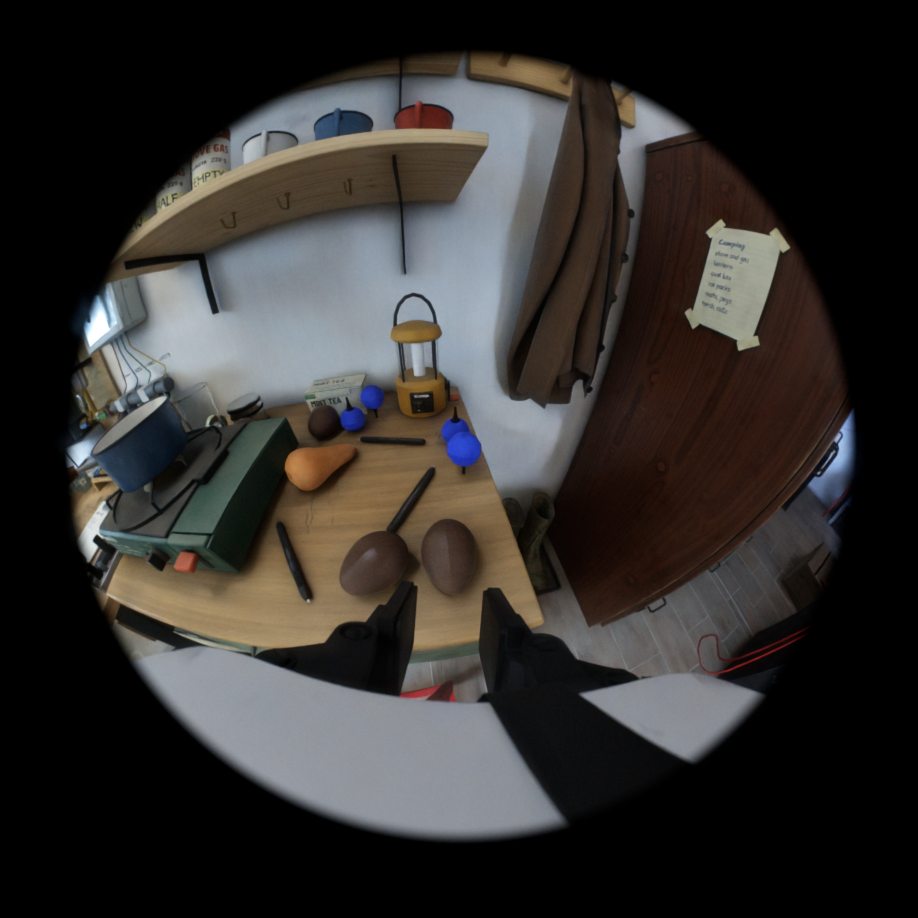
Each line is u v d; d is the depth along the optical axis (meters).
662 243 0.350
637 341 0.517
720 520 0.333
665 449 0.480
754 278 0.187
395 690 0.051
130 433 0.145
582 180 0.231
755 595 0.672
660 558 0.491
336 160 0.152
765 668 0.245
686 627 0.693
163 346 0.356
